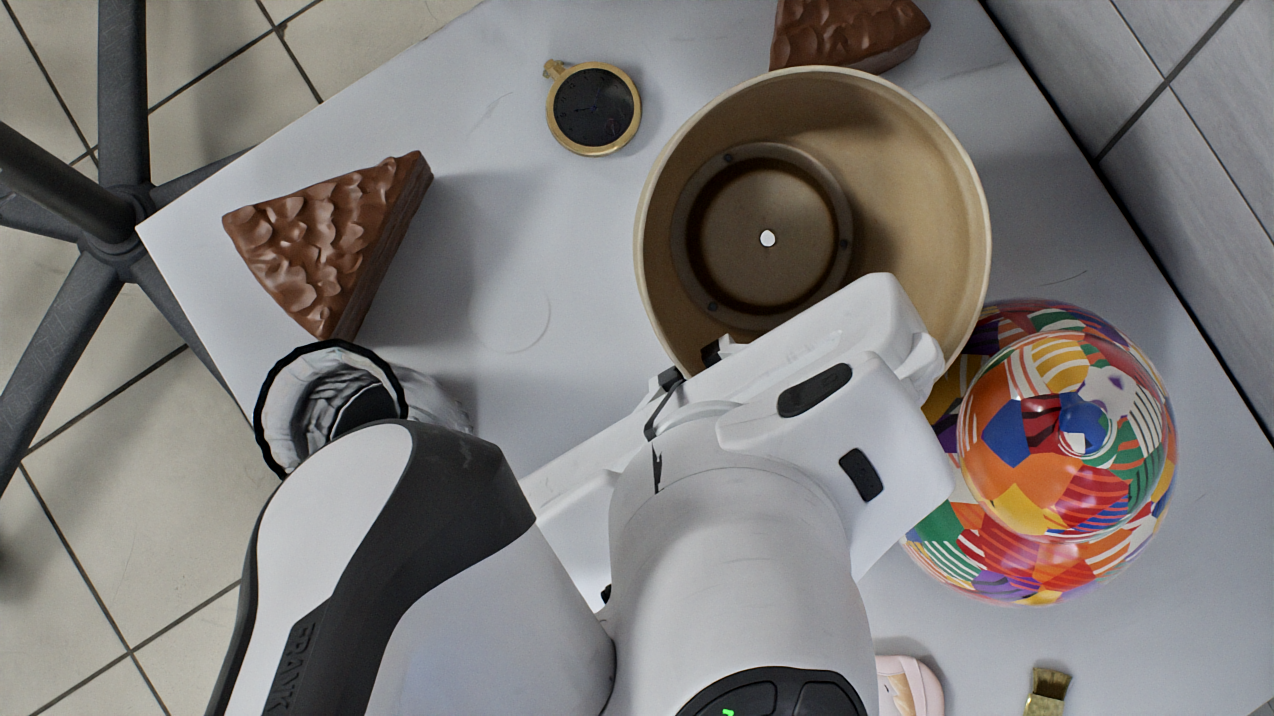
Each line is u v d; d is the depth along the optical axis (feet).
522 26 3.673
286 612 2.140
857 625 2.272
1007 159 3.623
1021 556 3.155
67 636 6.078
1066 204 3.612
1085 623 3.542
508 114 3.659
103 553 6.098
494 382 3.614
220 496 6.103
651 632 2.252
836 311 2.860
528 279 3.630
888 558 3.564
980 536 3.158
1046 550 3.146
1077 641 3.540
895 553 3.564
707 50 3.658
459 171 3.652
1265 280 3.129
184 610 6.074
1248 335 3.375
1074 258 3.603
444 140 3.658
